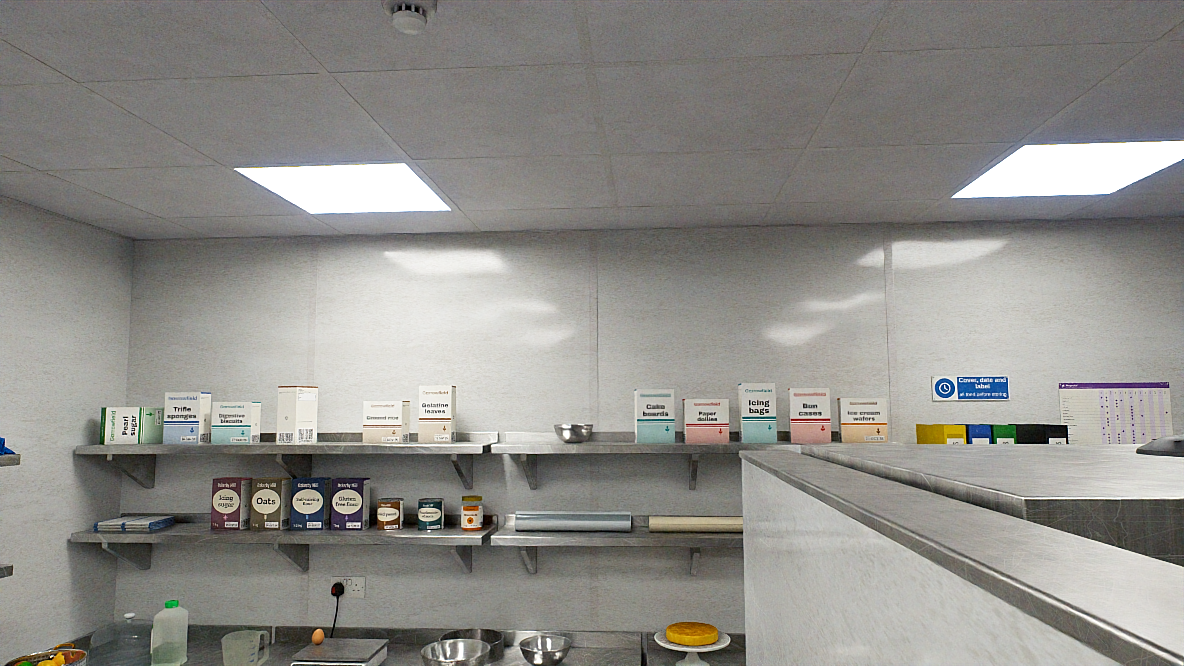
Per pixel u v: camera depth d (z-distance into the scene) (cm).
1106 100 189.2
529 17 147.8
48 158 228.5
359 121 200.6
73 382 301.5
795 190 265.9
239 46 159.1
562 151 224.5
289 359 327.6
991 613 34.0
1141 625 24.4
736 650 300.0
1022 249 309.3
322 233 326.8
